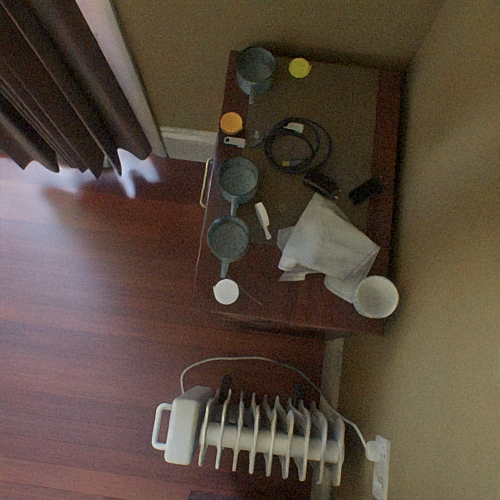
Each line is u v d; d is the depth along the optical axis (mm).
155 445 1147
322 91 1135
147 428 1716
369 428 1127
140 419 1723
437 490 725
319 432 1183
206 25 1151
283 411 1324
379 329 1019
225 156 1102
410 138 1101
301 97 1131
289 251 1036
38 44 1089
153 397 1739
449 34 932
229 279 1042
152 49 1274
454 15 919
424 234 926
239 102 1131
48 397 1739
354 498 1177
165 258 1847
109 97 1368
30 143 1566
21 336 1785
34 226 1874
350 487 1228
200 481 1679
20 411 1728
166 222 1878
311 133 1112
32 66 1202
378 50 1154
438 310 810
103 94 1344
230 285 1026
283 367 1761
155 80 1421
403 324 981
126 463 1692
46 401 1736
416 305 919
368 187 1051
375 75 1144
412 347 911
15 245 1858
